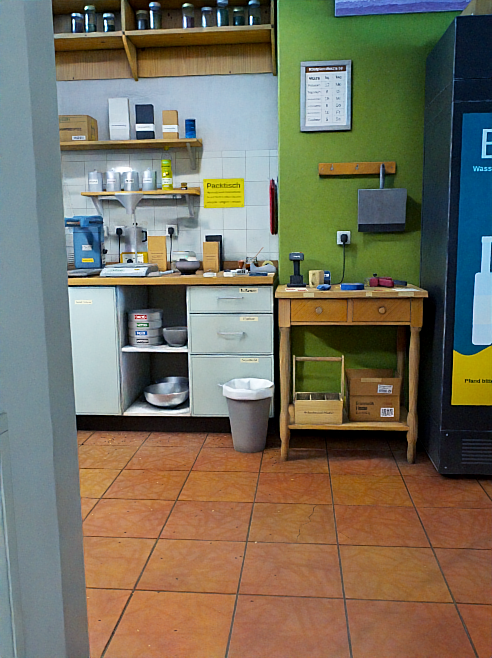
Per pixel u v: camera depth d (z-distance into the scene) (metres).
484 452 2.723
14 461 0.763
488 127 2.512
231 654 1.624
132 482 2.780
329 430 3.422
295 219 3.259
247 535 2.277
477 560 2.076
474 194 2.557
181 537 2.263
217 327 3.309
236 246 3.906
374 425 2.956
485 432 2.709
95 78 3.815
